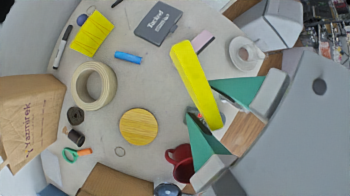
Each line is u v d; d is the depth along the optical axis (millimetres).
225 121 305
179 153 281
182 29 245
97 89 247
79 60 216
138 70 255
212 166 60
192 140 89
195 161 77
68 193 309
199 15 239
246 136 1490
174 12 212
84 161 286
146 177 334
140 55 247
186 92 288
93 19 151
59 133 248
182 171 305
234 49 271
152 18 209
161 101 283
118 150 296
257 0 987
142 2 206
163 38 227
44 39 132
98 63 192
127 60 232
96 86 245
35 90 114
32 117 120
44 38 130
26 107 96
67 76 218
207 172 62
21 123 86
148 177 336
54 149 254
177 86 280
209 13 240
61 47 179
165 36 227
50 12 95
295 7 330
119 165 309
